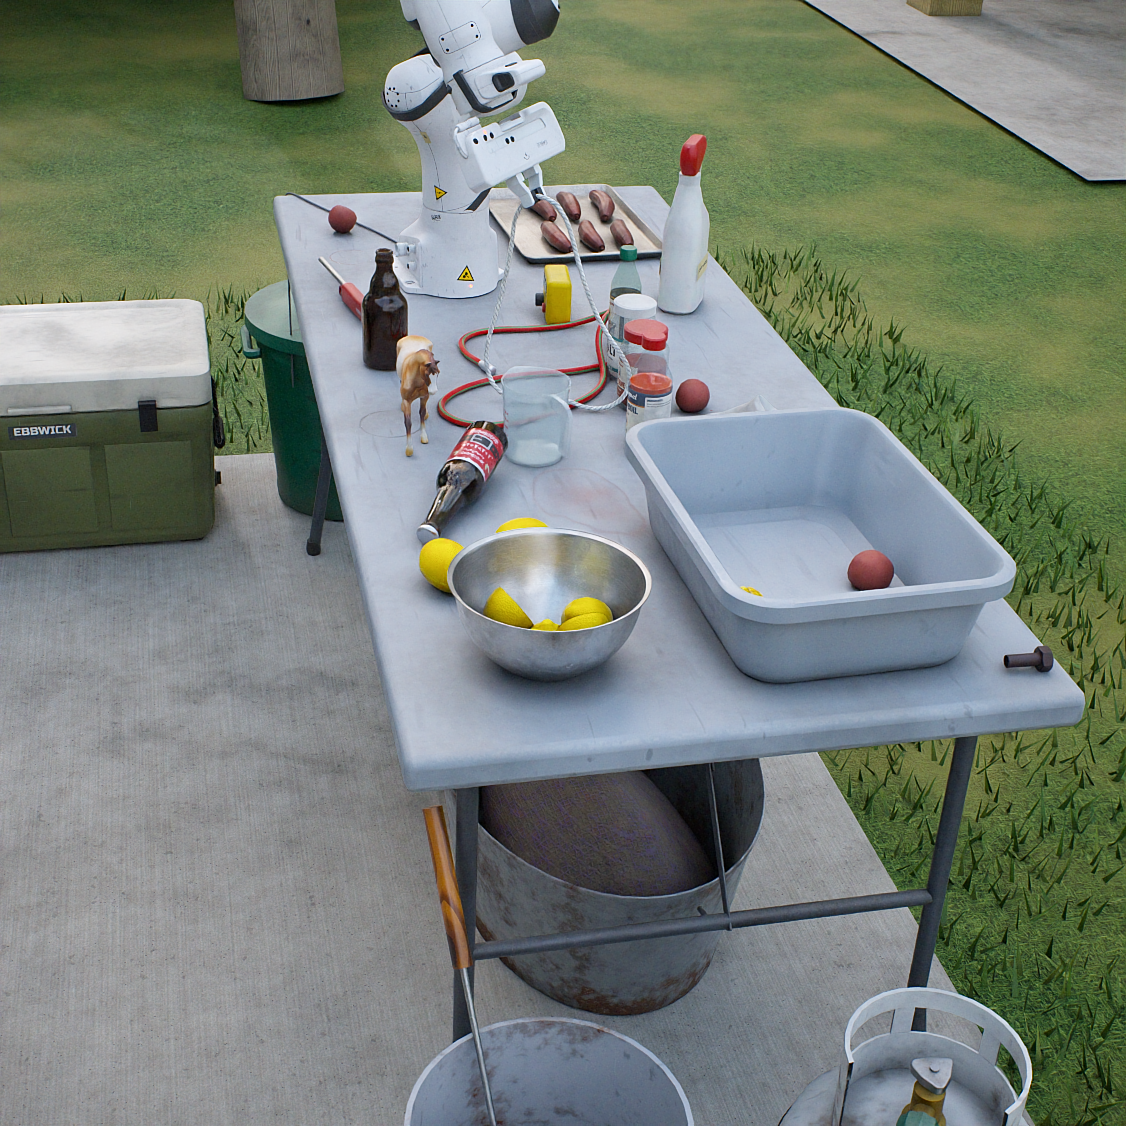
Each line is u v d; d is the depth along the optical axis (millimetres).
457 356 2592
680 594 2003
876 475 2117
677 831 2519
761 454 2160
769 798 2870
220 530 3592
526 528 1909
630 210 3188
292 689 3090
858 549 2109
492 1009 2417
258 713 3021
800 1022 2421
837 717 1799
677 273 2743
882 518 2097
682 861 2435
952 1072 1890
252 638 3233
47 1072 2281
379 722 3013
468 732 1744
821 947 2558
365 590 1994
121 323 3533
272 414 3591
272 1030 2365
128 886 2610
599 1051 1909
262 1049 2333
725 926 2034
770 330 2739
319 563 3489
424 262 2788
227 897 2598
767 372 2590
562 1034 1912
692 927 2025
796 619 1751
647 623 1944
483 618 1750
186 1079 2281
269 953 2496
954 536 1937
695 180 2693
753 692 1831
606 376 2532
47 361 3348
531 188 2322
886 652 1844
